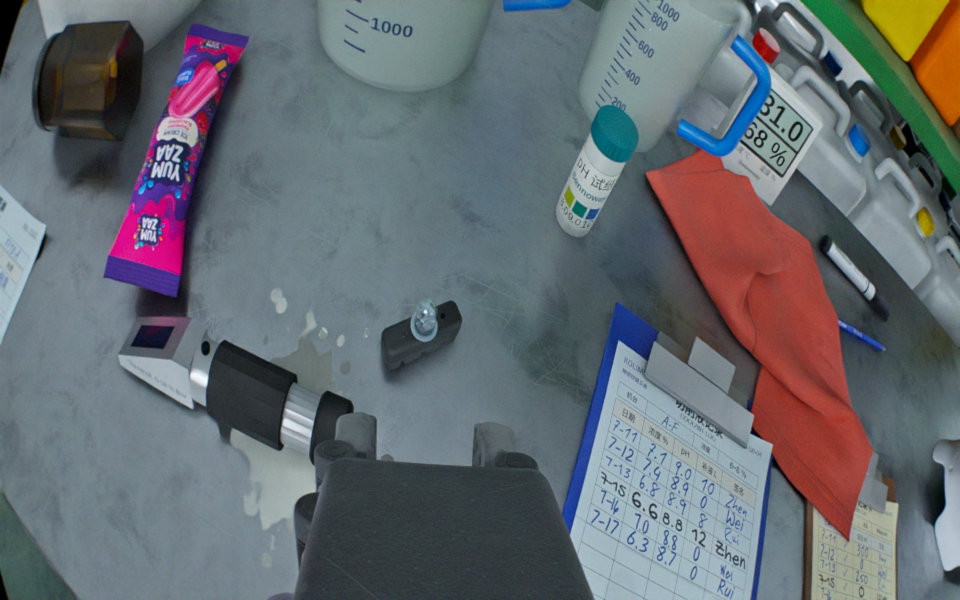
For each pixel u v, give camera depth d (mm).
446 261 355
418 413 308
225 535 237
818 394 419
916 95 502
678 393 374
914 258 704
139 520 216
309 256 320
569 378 354
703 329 417
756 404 402
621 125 346
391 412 302
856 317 524
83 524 196
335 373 298
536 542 57
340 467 63
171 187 267
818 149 668
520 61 468
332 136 362
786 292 478
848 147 692
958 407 580
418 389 314
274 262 309
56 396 211
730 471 368
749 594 332
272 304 298
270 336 290
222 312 283
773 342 423
